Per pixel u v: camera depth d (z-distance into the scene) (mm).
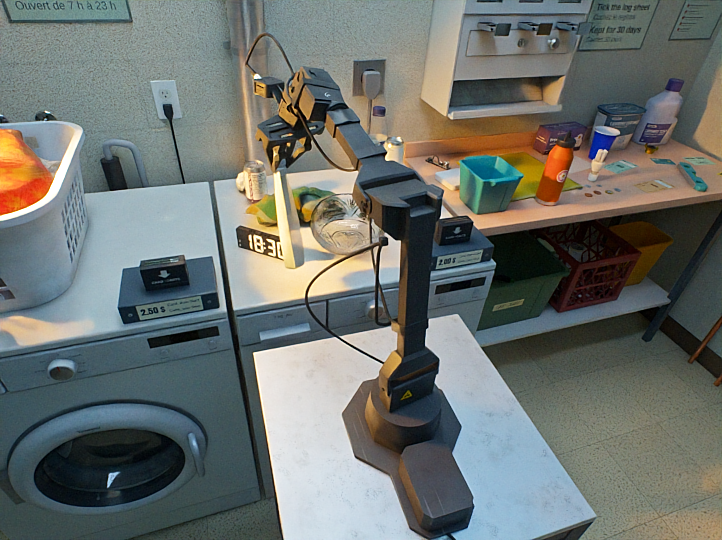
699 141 2017
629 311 2041
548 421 1877
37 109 1290
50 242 921
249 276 1098
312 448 775
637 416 1917
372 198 599
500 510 706
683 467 1740
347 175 1559
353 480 734
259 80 842
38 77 1246
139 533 1443
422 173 1644
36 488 1098
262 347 1106
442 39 1427
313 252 1189
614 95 1904
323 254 1184
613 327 2347
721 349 2069
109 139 1360
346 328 1159
